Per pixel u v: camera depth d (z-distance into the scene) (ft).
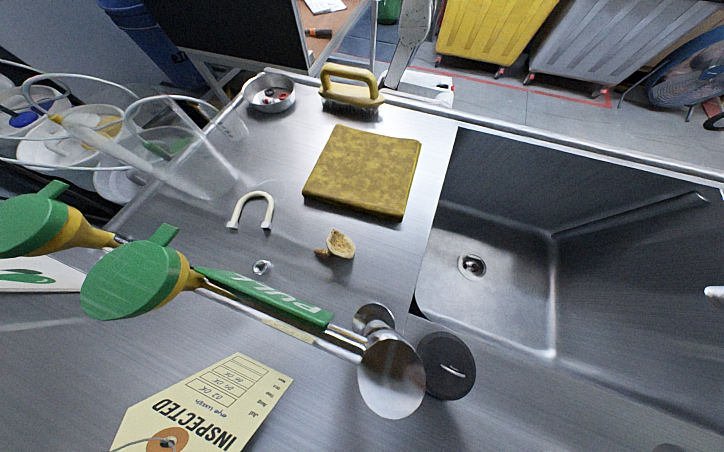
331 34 2.853
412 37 3.108
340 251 0.909
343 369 0.696
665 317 1.190
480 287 1.965
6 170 4.306
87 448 0.227
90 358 0.346
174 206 1.138
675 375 1.081
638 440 0.721
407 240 1.045
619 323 1.381
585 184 1.460
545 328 1.800
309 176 1.134
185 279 0.380
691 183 1.198
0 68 3.322
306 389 0.498
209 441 0.243
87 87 3.356
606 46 4.823
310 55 2.542
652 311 1.250
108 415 0.269
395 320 0.888
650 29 4.372
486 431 0.648
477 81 6.272
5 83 2.163
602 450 0.711
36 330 0.360
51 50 2.936
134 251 0.352
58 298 0.476
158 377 0.361
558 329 1.747
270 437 0.329
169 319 0.577
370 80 1.231
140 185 1.659
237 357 0.441
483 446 0.552
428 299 1.914
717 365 0.975
